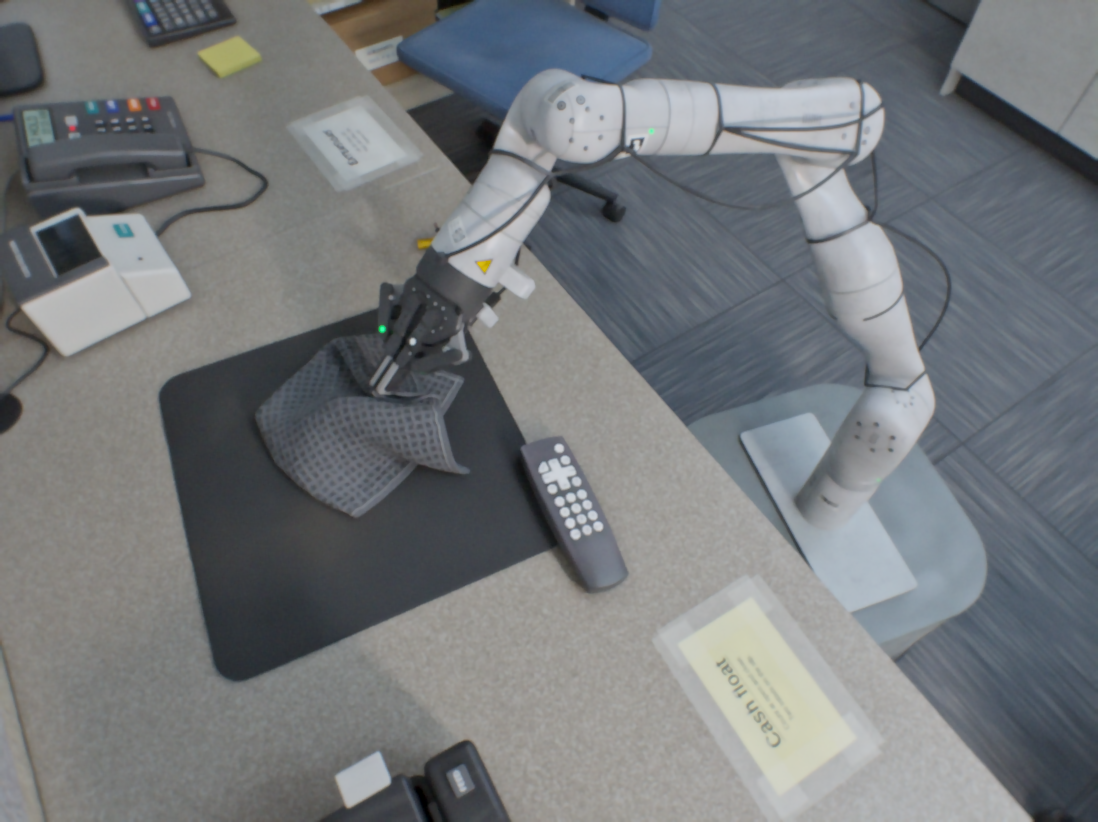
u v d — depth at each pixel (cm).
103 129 102.8
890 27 266.6
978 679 140.1
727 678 68.1
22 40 121.9
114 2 131.3
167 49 123.1
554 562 74.2
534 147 71.5
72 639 69.1
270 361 86.9
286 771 63.3
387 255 97.2
